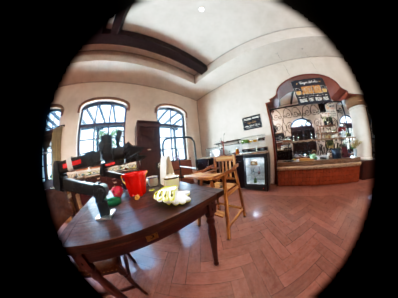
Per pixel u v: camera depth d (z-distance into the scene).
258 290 0.258
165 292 0.280
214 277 0.465
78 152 0.939
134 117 2.181
